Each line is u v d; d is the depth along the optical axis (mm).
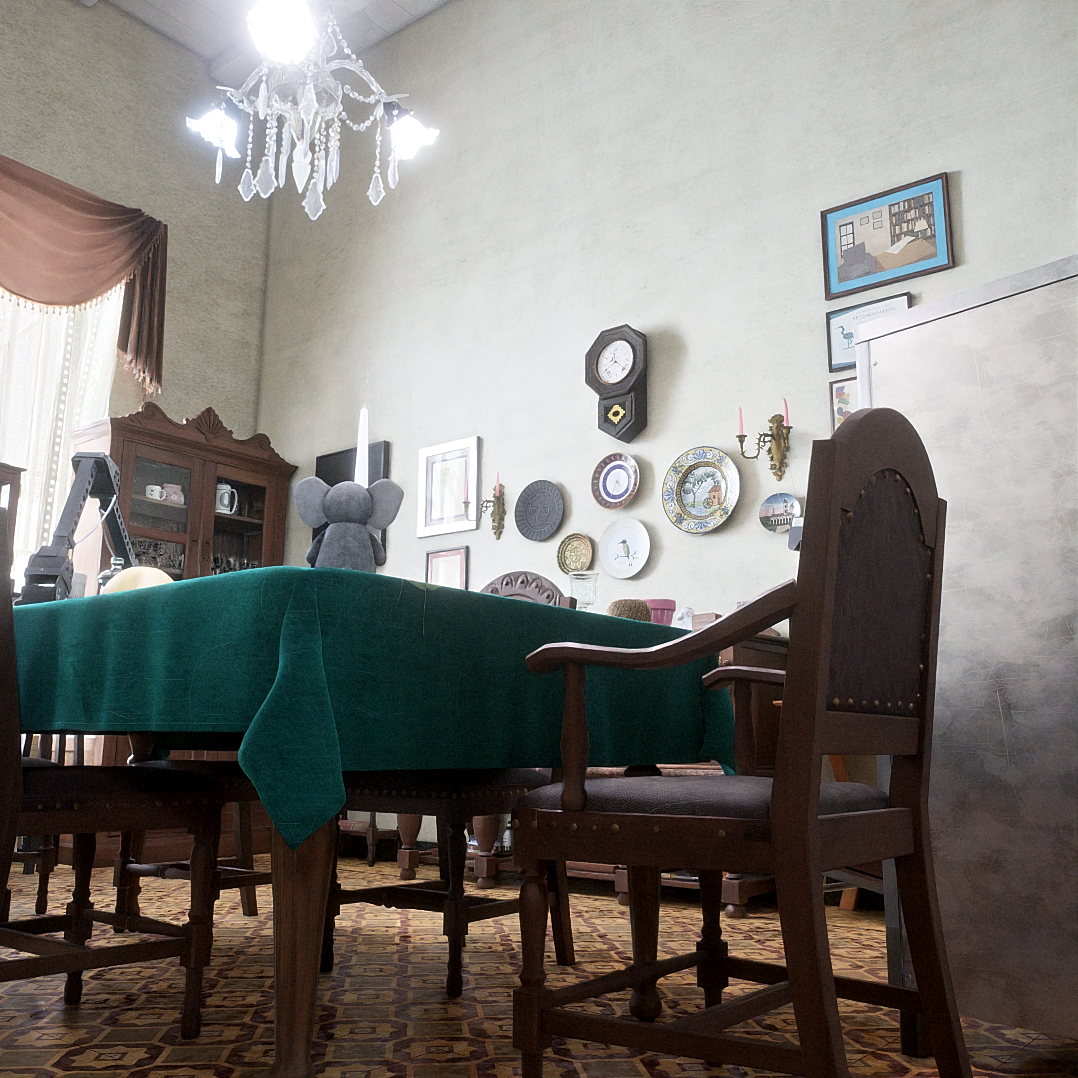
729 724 2139
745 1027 2036
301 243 6183
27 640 1834
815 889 1275
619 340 4503
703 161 4491
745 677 1842
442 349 5303
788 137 4250
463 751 1596
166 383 5738
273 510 5739
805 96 4231
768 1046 1272
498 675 1670
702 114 4533
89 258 5220
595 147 4882
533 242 5031
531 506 4768
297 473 5869
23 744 4545
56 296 5106
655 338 4501
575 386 4732
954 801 1853
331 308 5912
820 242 4088
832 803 1472
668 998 2268
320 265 6036
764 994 1543
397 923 3201
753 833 1320
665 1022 2068
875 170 3992
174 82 6000
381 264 5702
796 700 1316
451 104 5553
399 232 5651
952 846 1845
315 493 1780
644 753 1993
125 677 1625
